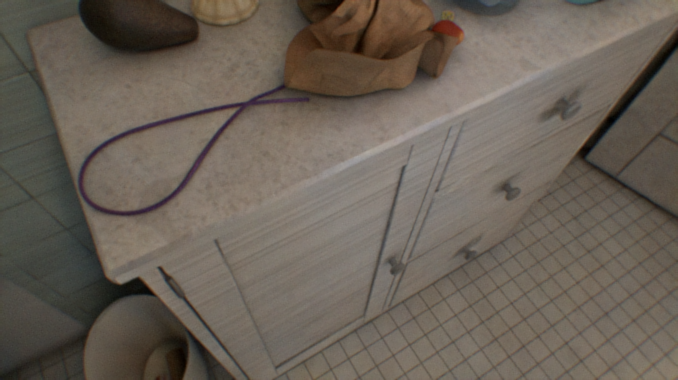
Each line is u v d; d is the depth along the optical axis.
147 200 0.385
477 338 1.160
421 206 0.657
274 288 0.607
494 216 0.947
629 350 1.154
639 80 1.258
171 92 0.456
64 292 0.949
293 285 0.638
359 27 0.436
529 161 0.770
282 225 0.479
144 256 0.358
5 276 0.818
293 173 0.405
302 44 0.451
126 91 0.455
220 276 0.480
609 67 0.624
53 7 0.521
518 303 1.214
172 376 1.053
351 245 0.639
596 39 0.521
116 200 0.385
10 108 0.585
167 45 0.480
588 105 0.706
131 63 0.477
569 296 1.229
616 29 0.532
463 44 0.510
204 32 0.508
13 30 0.517
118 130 0.427
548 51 0.507
